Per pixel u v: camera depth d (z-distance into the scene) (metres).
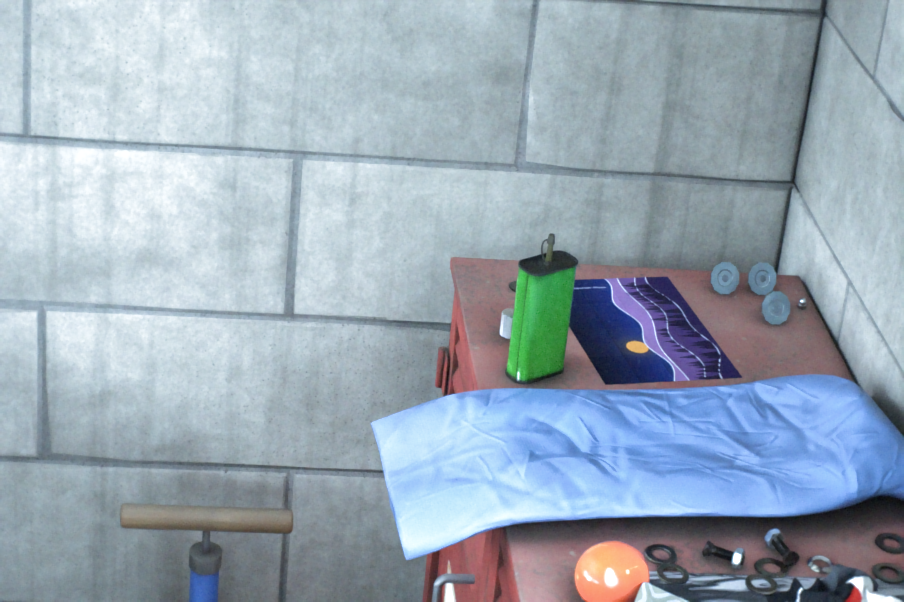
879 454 1.954
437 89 2.391
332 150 2.412
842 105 2.322
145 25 2.320
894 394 2.106
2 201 2.396
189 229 2.437
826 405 2.072
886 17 2.185
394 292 2.503
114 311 2.477
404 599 2.708
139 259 2.448
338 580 2.683
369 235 2.465
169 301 2.476
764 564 1.878
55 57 2.326
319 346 2.524
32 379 2.505
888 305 2.139
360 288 2.495
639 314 2.301
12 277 2.441
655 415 2.051
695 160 2.467
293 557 2.660
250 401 2.549
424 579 2.697
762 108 2.446
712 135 2.455
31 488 2.572
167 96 2.361
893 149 2.144
